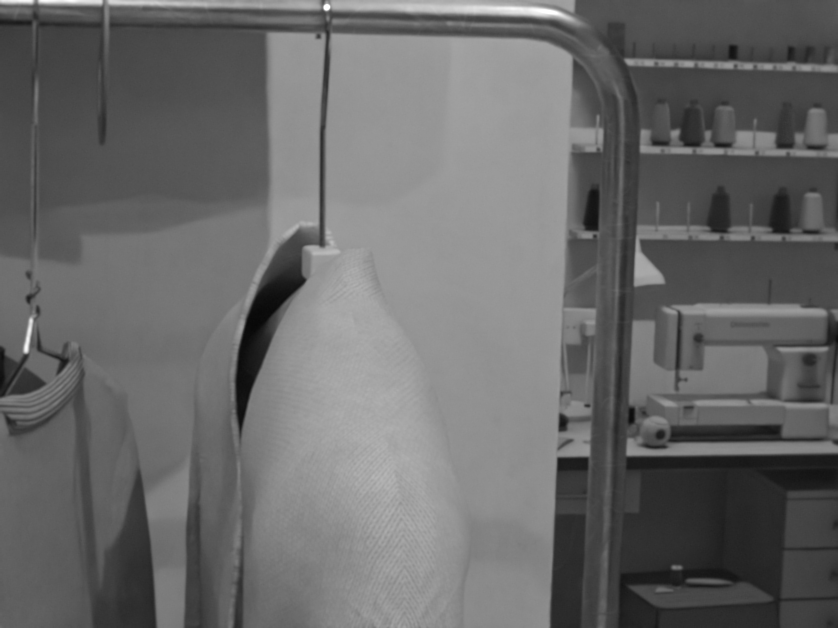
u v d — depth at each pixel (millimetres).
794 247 5139
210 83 1334
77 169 1327
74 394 1069
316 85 1346
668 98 5028
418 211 1370
